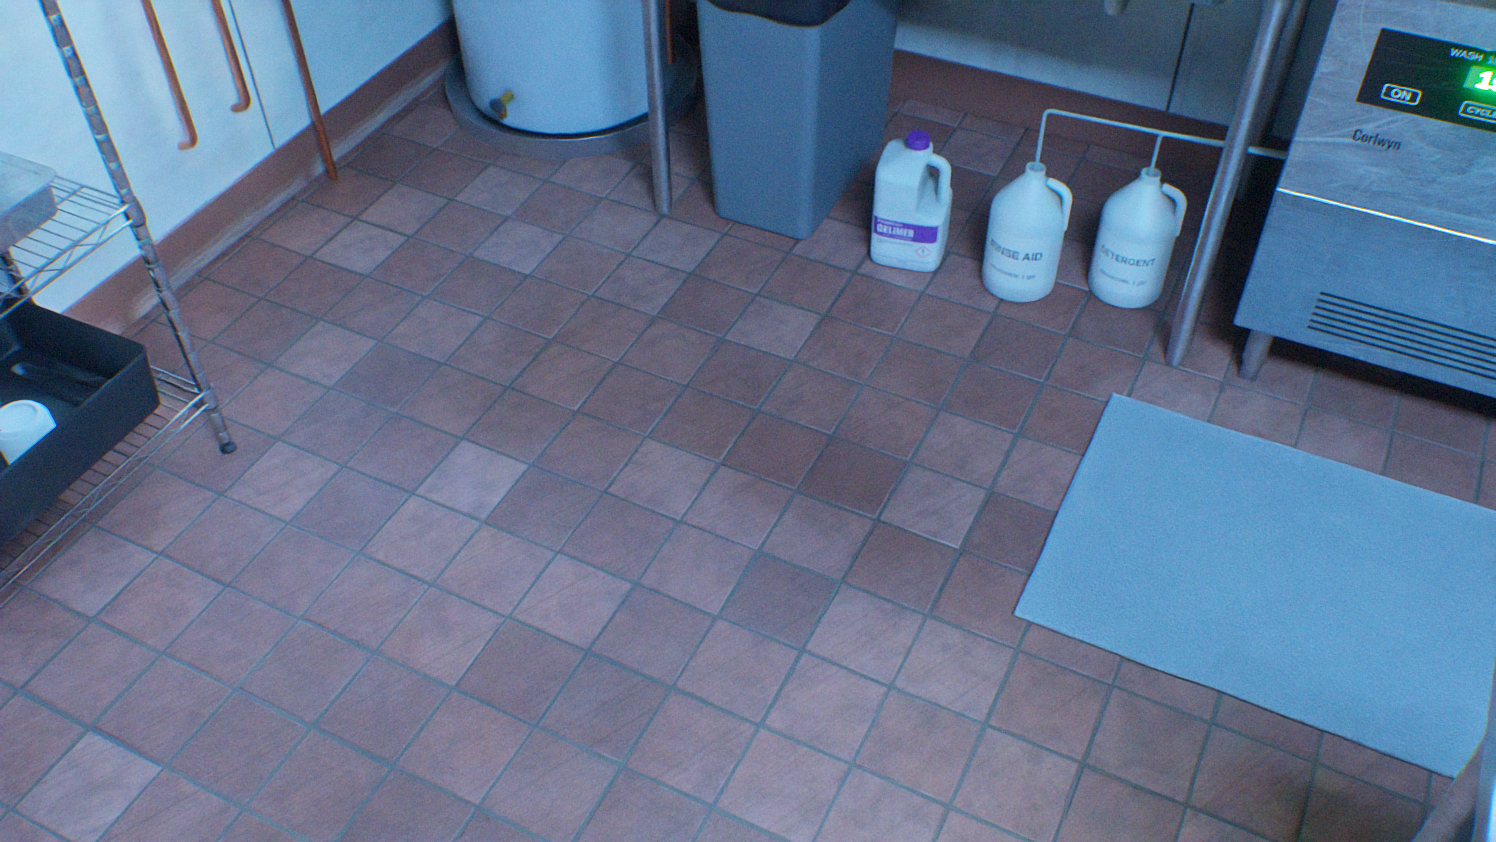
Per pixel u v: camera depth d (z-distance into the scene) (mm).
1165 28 2992
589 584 2324
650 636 2245
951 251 2969
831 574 2333
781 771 2063
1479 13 1993
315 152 3169
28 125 2463
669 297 2872
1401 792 2022
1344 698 2131
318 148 3174
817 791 2038
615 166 3219
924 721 2121
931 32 3266
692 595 2304
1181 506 2422
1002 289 2829
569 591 2314
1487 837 1005
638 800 2030
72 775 2076
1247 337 2750
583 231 3036
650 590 2315
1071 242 2985
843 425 2589
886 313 2822
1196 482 2463
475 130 3286
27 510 2212
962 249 2971
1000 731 2108
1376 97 2140
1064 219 2728
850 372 2695
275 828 2007
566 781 2056
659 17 2737
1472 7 1992
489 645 2236
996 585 2310
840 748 2089
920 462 2518
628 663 2207
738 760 2079
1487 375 2363
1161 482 2464
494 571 2348
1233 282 2879
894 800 2025
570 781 2056
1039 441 2549
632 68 3201
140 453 2564
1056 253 2779
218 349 2771
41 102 2472
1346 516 2400
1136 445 2531
